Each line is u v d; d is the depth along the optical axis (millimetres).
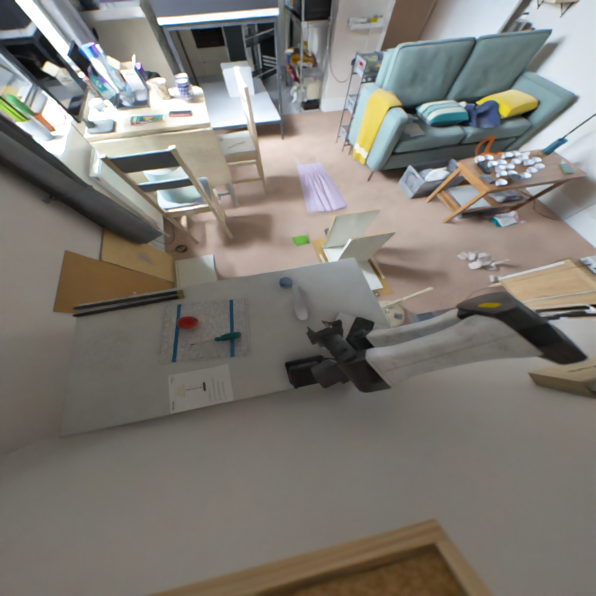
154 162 862
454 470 201
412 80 1404
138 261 1170
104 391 526
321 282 652
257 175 1925
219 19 1281
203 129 1034
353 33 1789
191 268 1471
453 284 1404
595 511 143
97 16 1347
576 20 1307
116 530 207
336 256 1493
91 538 203
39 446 515
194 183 1005
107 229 1043
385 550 137
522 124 1517
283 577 133
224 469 273
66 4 1137
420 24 2215
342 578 129
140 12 1364
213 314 608
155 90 1069
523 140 1667
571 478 170
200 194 1084
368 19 1718
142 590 148
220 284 655
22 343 593
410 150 1543
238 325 592
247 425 400
